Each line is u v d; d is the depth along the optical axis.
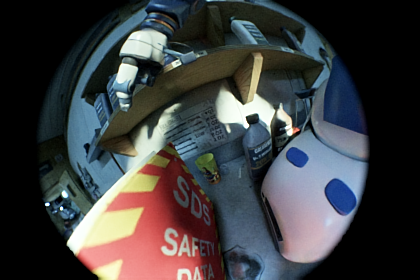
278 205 0.075
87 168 0.547
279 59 0.129
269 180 0.117
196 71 0.178
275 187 0.095
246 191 0.239
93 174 0.576
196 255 0.051
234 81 0.293
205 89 0.317
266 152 0.212
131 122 0.290
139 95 0.160
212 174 0.314
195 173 0.474
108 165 0.484
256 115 0.183
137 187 0.053
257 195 0.205
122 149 0.324
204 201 0.191
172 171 0.123
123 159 0.453
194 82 0.248
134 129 0.378
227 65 0.182
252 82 0.206
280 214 0.064
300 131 0.116
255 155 0.210
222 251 0.100
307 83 0.205
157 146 0.417
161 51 0.066
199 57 0.119
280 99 0.311
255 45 0.090
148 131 0.385
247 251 0.079
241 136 0.398
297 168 0.066
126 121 0.246
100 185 0.657
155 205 0.060
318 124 0.050
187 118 0.363
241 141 0.402
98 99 0.156
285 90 0.284
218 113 0.359
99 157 0.449
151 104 0.257
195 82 0.251
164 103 0.322
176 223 0.068
